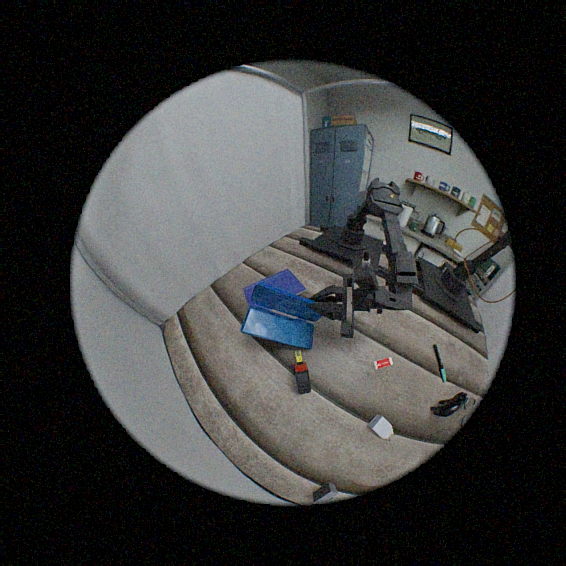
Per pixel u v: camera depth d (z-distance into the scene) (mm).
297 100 259
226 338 339
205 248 428
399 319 338
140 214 180
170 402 140
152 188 175
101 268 109
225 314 402
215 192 350
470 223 448
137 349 161
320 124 761
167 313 371
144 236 219
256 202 520
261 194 516
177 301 405
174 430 84
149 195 178
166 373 210
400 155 647
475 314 241
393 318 345
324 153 864
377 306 202
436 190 515
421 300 376
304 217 892
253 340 336
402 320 334
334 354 295
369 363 263
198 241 392
